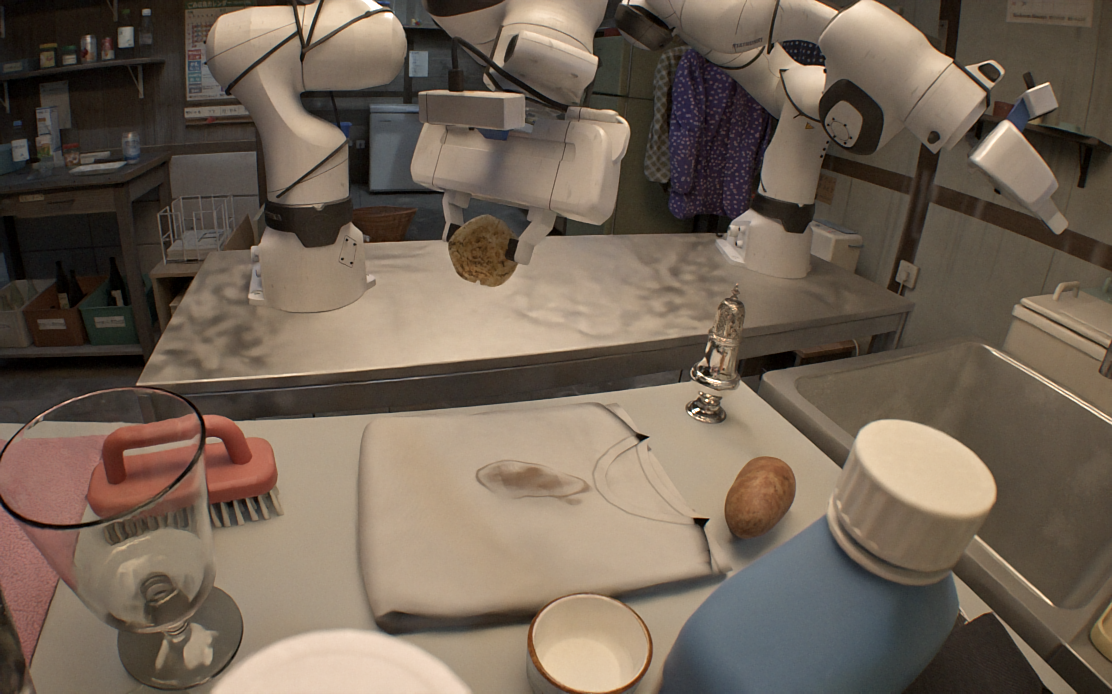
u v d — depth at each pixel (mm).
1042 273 1186
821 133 813
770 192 918
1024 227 1238
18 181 1507
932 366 708
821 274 973
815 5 574
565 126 419
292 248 667
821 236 1776
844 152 1979
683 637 145
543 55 377
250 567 330
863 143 517
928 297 1628
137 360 2017
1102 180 968
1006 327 1317
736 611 136
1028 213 1222
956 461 117
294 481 419
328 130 646
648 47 801
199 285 749
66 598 269
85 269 2140
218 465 367
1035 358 699
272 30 566
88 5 1741
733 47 639
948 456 120
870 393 675
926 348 704
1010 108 1166
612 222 2905
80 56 1810
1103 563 457
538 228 435
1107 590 257
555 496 394
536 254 967
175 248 1874
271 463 379
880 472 115
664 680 151
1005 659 208
